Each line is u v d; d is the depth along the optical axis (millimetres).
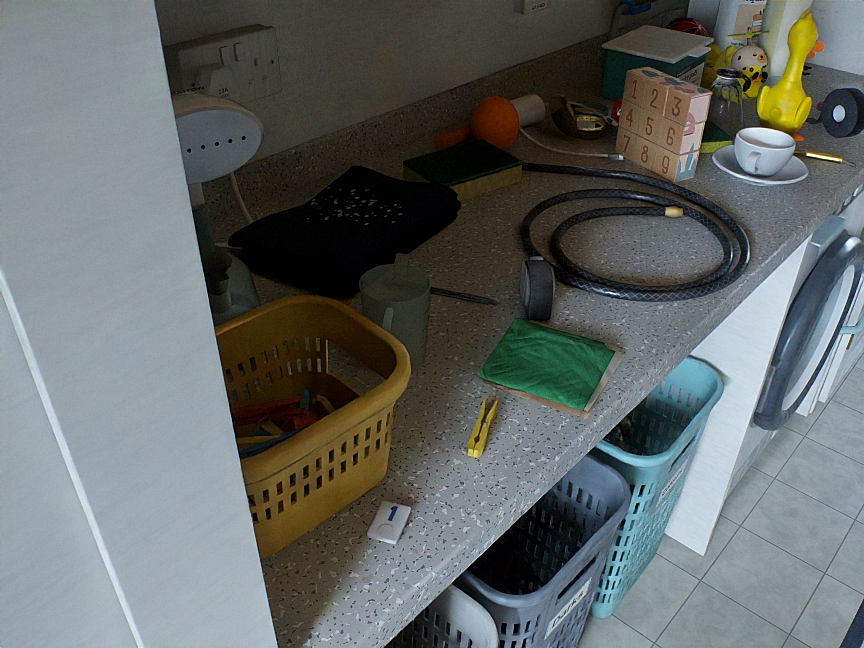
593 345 821
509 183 1163
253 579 460
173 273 329
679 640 1536
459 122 1372
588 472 1272
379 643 579
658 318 886
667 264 983
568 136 1325
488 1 1329
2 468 312
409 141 1294
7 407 303
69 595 366
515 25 1412
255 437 654
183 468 380
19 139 258
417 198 1007
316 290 926
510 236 1038
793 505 1825
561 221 1074
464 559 636
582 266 977
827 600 1610
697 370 1471
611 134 1335
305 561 609
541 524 1405
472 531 635
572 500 1324
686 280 953
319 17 1074
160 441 361
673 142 1154
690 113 1118
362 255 904
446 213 1029
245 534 437
